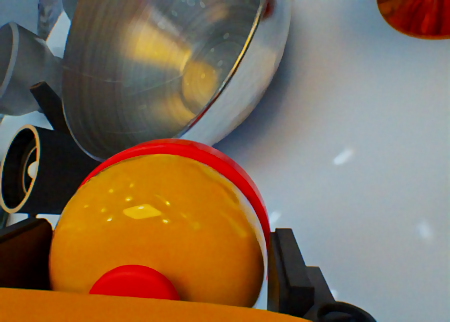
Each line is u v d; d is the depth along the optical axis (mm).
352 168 235
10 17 2252
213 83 335
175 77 366
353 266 223
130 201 90
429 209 202
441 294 191
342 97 249
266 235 119
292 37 286
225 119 212
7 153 375
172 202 90
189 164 102
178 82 365
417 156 211
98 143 283
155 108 349
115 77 350
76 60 325
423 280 197
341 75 252
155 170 96
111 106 336
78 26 324
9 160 379
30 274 100
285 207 262
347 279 224
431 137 208
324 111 256
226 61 329
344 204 234
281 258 80
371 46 242
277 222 264
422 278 198
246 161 293
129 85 354
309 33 276
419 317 195
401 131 219
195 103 346
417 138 213
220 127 217
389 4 236
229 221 94
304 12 283
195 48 362
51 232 110
